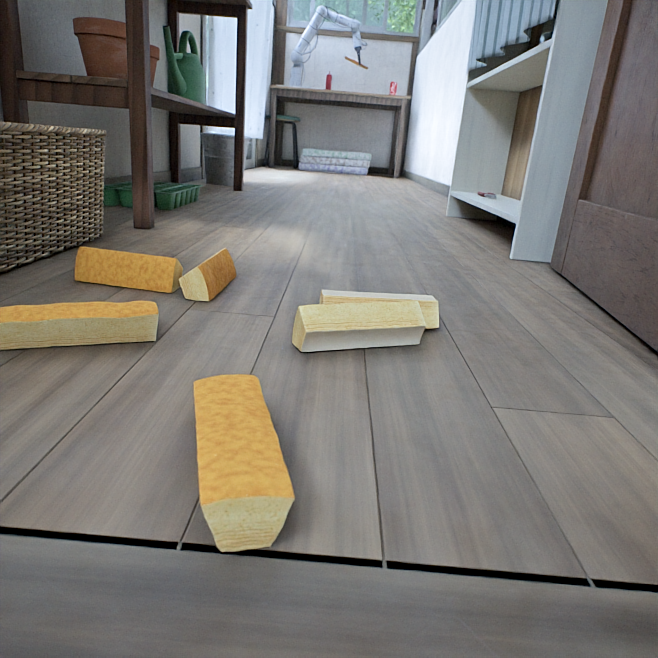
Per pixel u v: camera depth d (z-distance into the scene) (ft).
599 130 3.174
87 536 0.953
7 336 1.662
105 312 1.756
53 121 4.468
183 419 1.372
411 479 1.198
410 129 16.335
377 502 1.113
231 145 8.132
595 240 2.924
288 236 4.221
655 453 1.396
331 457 1.258
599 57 3.231
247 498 0.914
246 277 2.849
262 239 3.998
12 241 2.545
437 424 1.454
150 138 3.879
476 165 6.383
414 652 0.767
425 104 13.612
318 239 4.197
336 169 15.609
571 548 1.026
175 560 0.897
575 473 1.275
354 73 16.534
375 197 8.445
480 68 6.043
